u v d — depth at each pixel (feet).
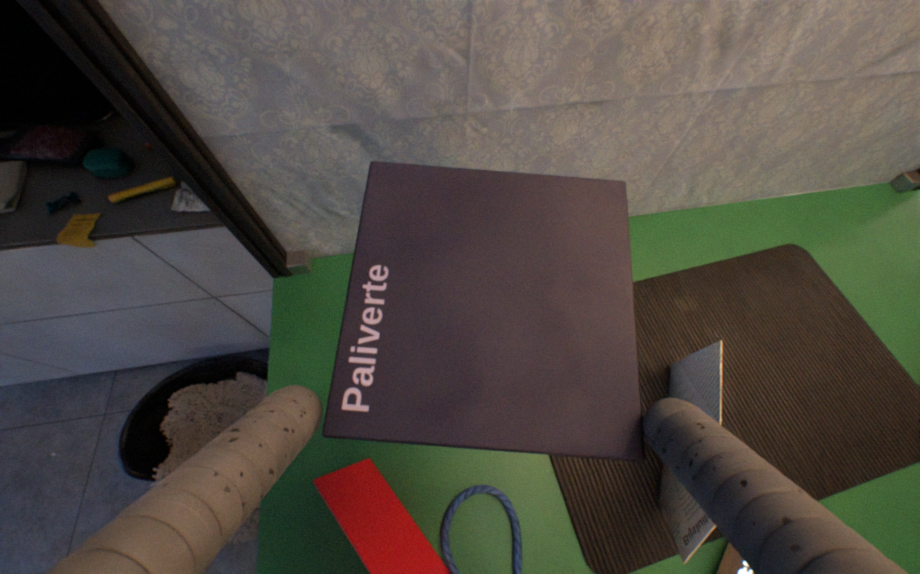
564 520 1.416
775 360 1.731
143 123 1.025
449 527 1.374
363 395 0.340
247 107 1.135
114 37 0.885
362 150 1.359
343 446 1.507
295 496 1.420
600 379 0.351
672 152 1.689
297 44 1.004
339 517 1.051
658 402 0.334
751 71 1.363
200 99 1.087
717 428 0.279
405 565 1.137
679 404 0.318
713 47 1.245
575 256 0.388
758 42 1.260
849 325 1.829
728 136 1.661
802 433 1.583
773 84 1.438
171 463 3.353
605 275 0.383
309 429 0.316
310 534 1.366
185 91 1.059
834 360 1.742
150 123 1.049
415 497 1.433
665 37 1.181
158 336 3.222
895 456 1.554
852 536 0.181
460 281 0.376
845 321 1.839
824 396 1.661
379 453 1.500
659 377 1.673
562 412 0.341
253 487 0.237
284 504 1.406
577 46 1.154
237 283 2.673
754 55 1.303
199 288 2.649
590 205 0.407
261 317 3.224
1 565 3.299
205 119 1.144
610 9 1.073
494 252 0.387
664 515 1.424
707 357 1.442
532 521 1.410
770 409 1.625
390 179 0.410
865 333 1.812
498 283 0.377
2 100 2.132
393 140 1.345
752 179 2.011
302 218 1.628
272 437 0.270
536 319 0.367
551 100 1.316
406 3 0.964
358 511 1.149
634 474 1.486
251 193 1.446
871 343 1.789
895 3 1.223
